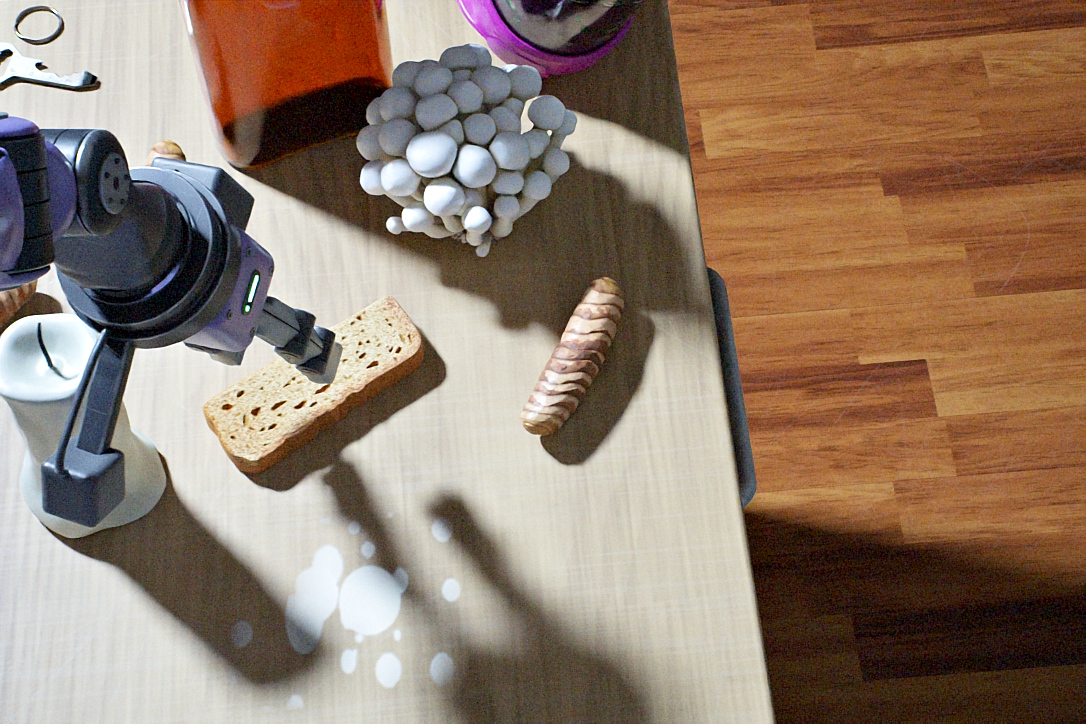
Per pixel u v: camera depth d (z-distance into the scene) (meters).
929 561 2.029
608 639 0.983
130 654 0.984
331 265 1.094
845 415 2.113
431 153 1.029
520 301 1.080
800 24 2.372
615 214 1.107
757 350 2.154
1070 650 1.981
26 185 0.735
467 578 1.000
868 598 2.010
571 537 1.011
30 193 0.737
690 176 1.120
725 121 2.305
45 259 0.746
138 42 1.171
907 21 2.372
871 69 2.338
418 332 1.055
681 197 1.112
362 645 0.984
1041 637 1.988
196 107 1.148
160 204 0.826
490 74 1.057
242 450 1.022
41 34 1.175
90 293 0.859
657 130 1.135
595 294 1.056
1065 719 1.946
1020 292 2.185
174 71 1.161
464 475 1.029
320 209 1.112
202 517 1.020
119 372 0.864
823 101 2.316
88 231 0.787
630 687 0.971
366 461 1.034
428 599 0.995
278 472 1.031
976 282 2.192
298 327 0.940
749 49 2.356
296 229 1.106
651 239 1.099
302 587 1.000
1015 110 2.305
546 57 1.121
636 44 1.166
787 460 2.088
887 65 2.340
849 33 2.365
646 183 1.117
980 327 2.164
